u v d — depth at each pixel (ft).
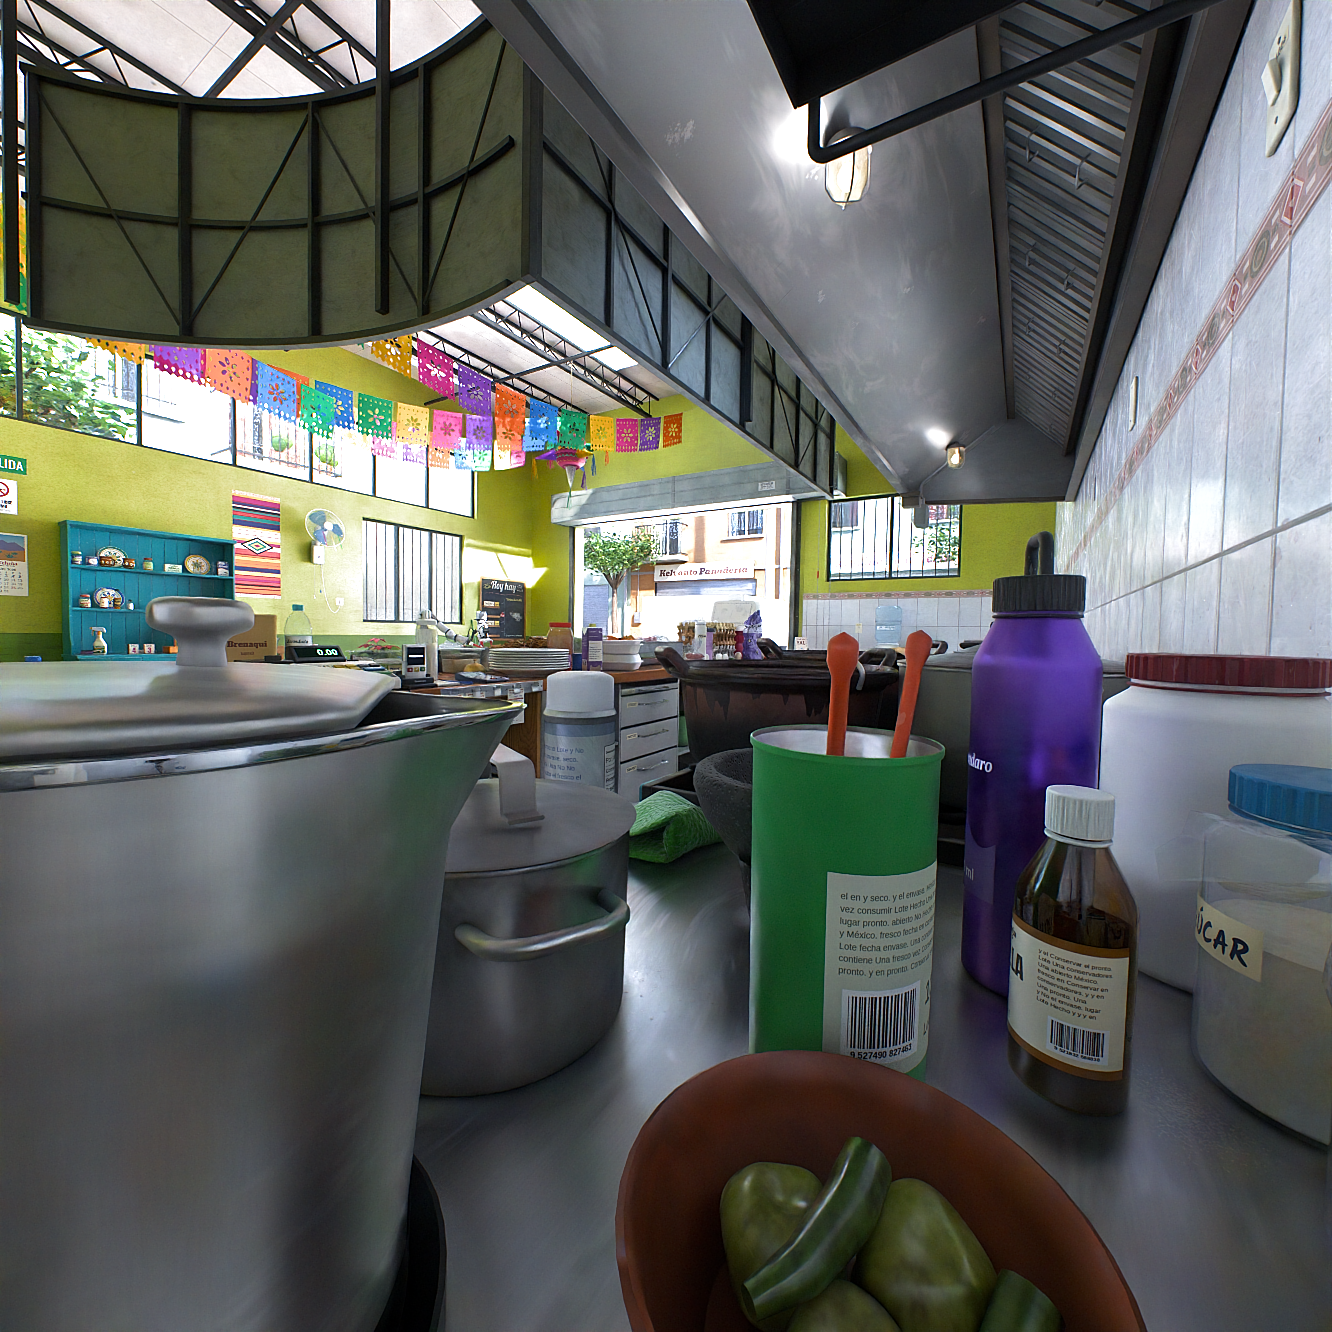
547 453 20.136
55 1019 0.296
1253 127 2.323
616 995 1.087
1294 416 1.882
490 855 0.917
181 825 0.332
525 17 2.643
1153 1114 0.903
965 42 4.105
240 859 0.354
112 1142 0.316
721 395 10.337
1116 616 5.421
